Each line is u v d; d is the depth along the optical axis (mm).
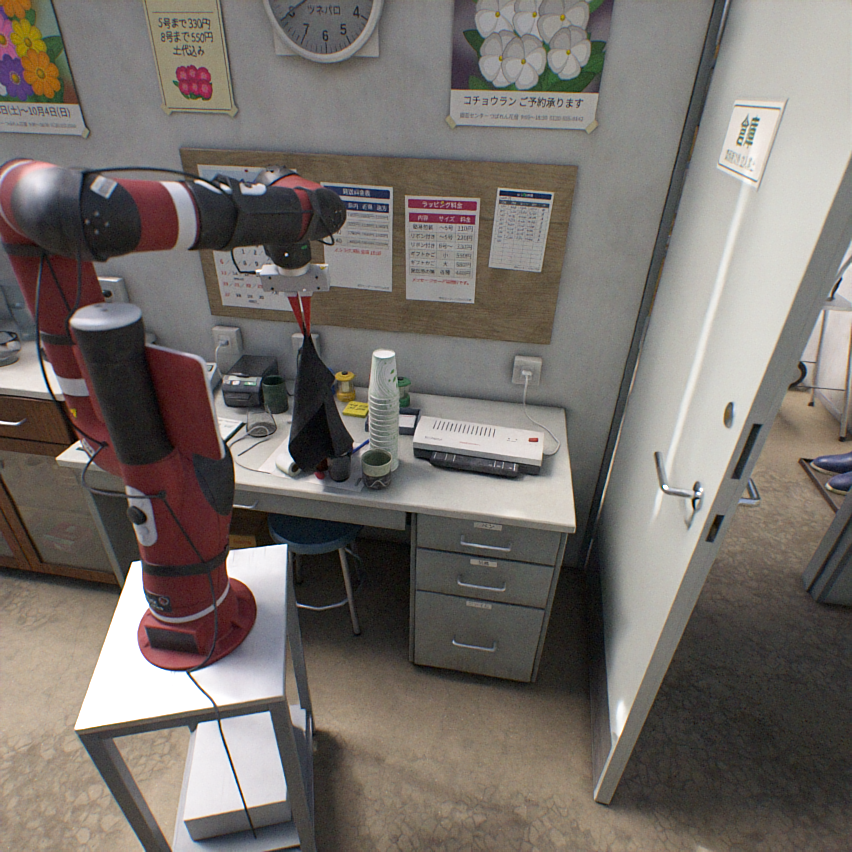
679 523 1046
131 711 871
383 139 1458
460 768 1504
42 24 1447
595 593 1836
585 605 1991
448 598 1524
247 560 1152
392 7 1303
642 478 1399
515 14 1266
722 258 1011
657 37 1249
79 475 1543
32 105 1561
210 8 1363
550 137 1390
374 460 1419
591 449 1852
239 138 1519
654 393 1397
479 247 1548
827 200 654
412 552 1478
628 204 1440
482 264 1571
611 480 1838
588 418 1792
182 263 1748
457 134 1422
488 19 1280
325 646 1821
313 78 1410
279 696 899
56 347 831
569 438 1844
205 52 1416
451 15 1292
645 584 1229
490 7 1267
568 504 1363
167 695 895
